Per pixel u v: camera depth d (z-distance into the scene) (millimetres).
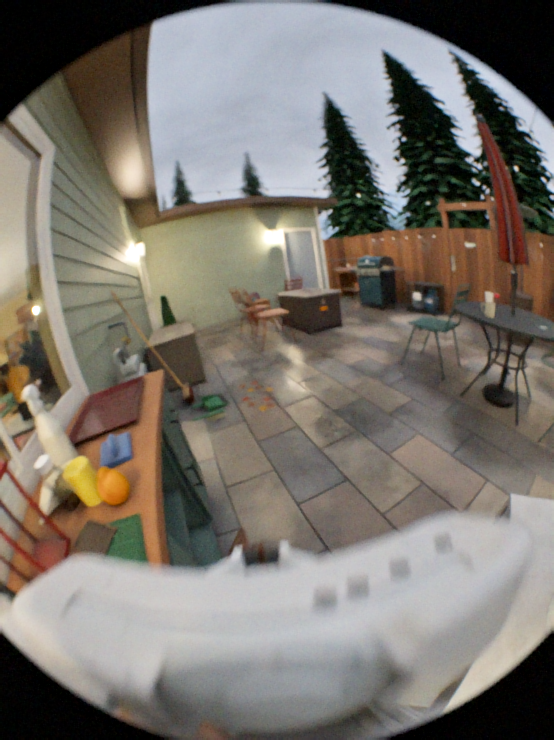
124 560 244
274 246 5466
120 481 357
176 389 2562
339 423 1650
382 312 4524
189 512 878
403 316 4073
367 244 5336
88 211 1097
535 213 1152
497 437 1081
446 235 3217
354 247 5822
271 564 108
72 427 617
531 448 857
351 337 3308
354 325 3860
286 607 51
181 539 601
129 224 2847
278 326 4508
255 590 63
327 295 3600
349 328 3733
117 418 675
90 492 341
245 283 5543
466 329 3024
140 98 607
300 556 102
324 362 2653
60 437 428
